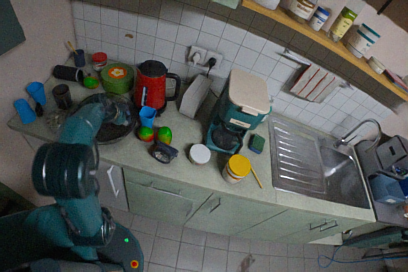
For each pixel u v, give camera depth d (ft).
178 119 3.155
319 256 5.496
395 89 2.384
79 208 0.998
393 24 2.261
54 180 0.797
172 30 2.993
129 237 3.760
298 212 3.091
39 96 2.340
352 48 2.371
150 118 2.844
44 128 2.327
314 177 3.351
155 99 2.823
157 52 3.343
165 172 2.570
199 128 3.179
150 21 2.894
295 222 3.528
